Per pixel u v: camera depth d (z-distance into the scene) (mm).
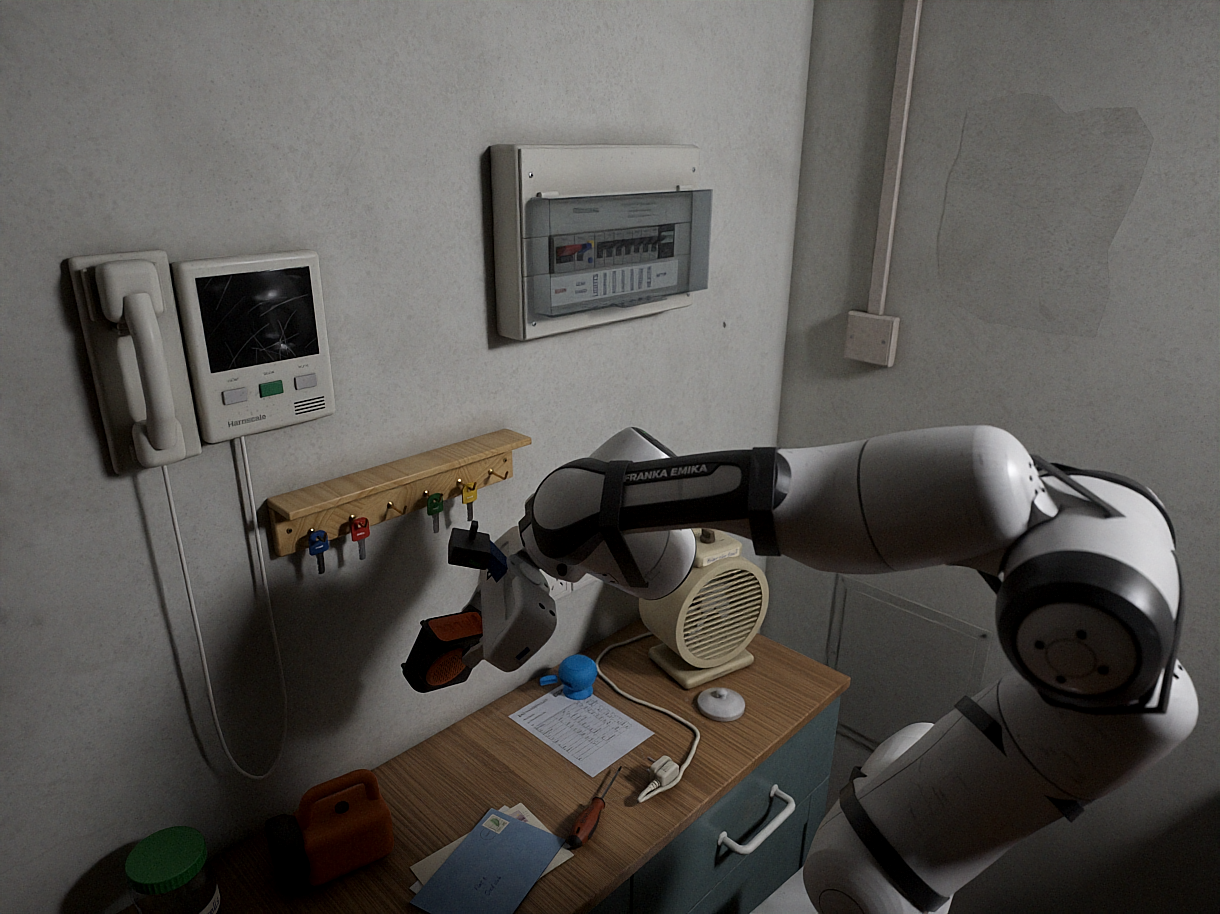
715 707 1223
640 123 1167
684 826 1045
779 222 1473
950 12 1236
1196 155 1071
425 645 912
